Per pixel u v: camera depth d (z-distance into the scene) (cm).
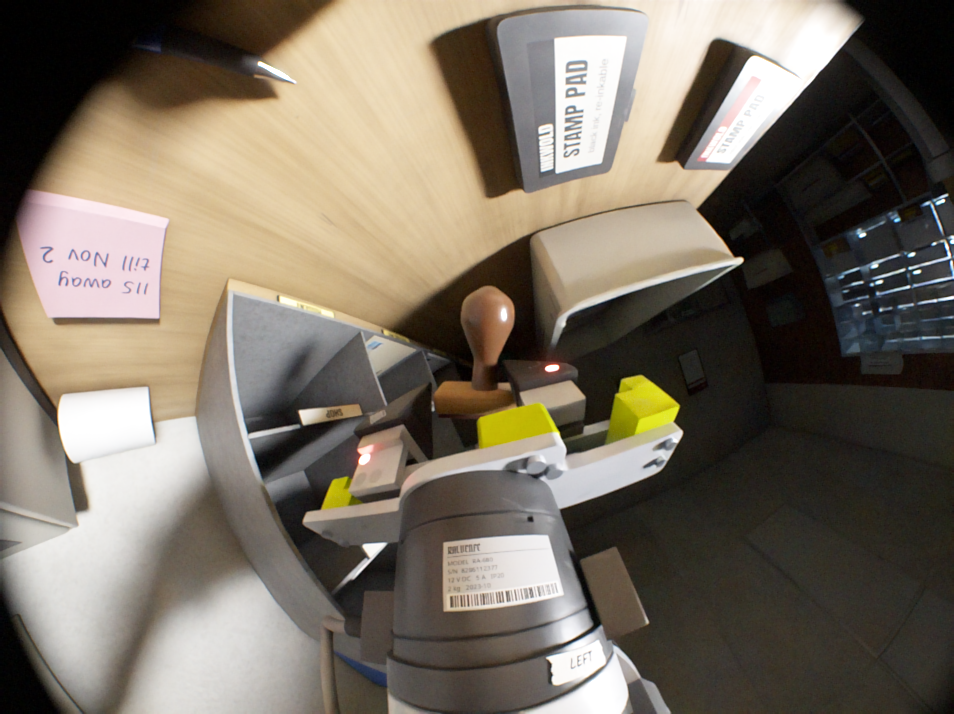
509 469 5.3
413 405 9.4
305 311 11.7
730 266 14.3
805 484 75.2
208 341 6.2
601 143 6.5
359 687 13.1
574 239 16.8
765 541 74.3
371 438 7.7
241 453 6.2
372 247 11.7
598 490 7.4
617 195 13.4
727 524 112.0
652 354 182.2
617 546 165.9
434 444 35.6
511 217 14.6
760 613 42.1
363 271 13.5
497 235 16.6
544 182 10.0
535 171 8.8
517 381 8.1
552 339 26.6
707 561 98.1
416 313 24.8
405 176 7.2
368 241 10.9
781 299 91.2
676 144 5.9
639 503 207.0
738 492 129.5
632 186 12.0
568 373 7.9
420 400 10.5
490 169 8.9
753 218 64.6
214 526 9.3
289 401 22.0
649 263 15.6
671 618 78.3
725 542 100.3
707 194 11.5
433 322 29.4
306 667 9.6
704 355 171.5
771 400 154.2
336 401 21.1
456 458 5.2
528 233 17.7
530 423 5.8
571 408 7.3
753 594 54.3
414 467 7.1
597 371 193.8
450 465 5.0
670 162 8.1
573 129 5.5
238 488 7.2
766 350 140.9
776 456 123.2
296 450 13.7
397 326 25.4
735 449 179.5
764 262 82.1
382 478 6.4
